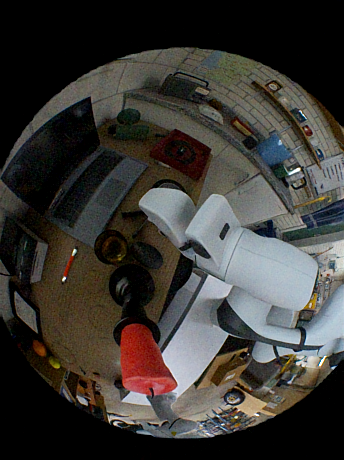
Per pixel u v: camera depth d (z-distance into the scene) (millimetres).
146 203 156
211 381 522
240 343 885
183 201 151
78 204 247
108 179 293
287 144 526
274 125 437
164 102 288
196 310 517
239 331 148
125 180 317
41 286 166
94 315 241
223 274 145
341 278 1825
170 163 400
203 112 345
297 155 550
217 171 678
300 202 1003
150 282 310
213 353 519
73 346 169
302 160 555
